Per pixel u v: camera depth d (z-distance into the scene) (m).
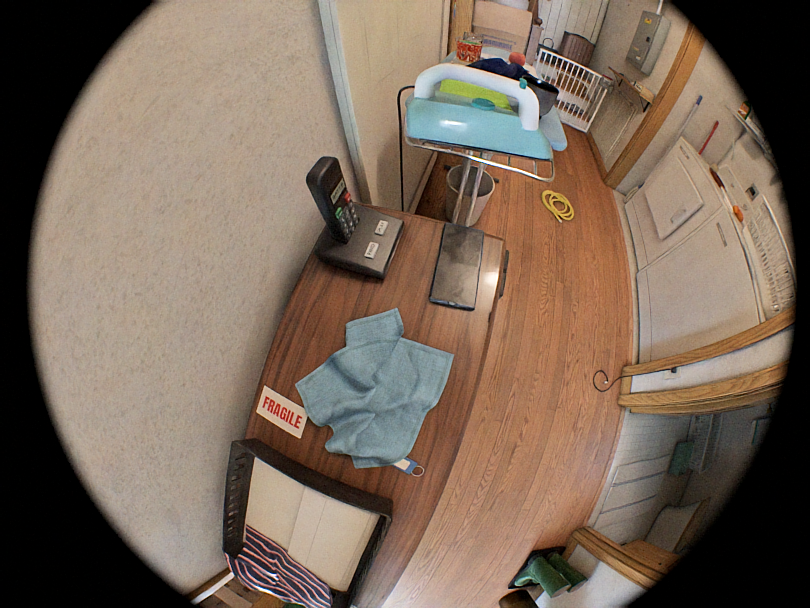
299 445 0.287
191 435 0.189
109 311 0.085
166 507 0.090
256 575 0.124
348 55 0.258
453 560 0.637
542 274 1.219
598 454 0.820
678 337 0.693
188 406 0.193
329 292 0.378
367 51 0.309
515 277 1.213
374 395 0.317
